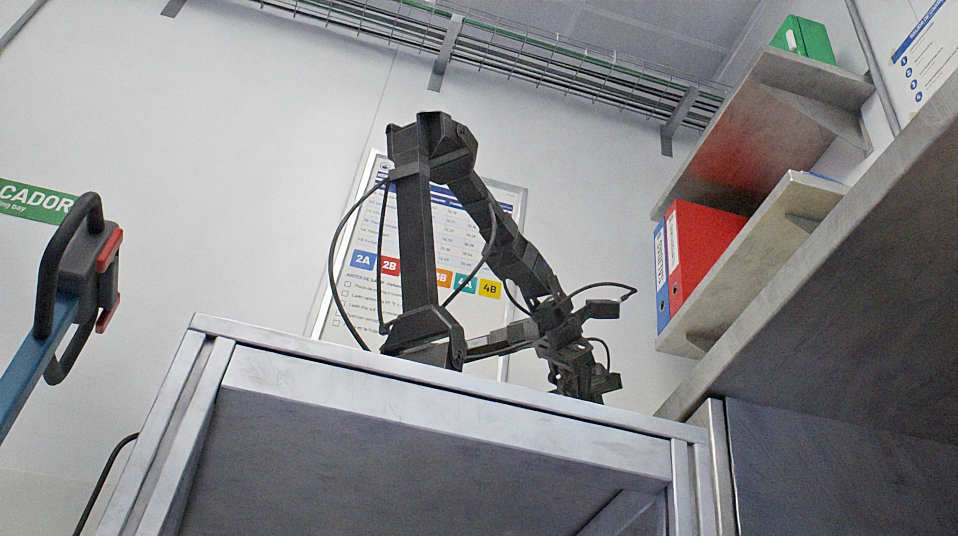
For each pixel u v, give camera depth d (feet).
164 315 5.897
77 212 4.200
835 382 3.146
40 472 4.961
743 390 3.191
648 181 8.681
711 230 7.192
